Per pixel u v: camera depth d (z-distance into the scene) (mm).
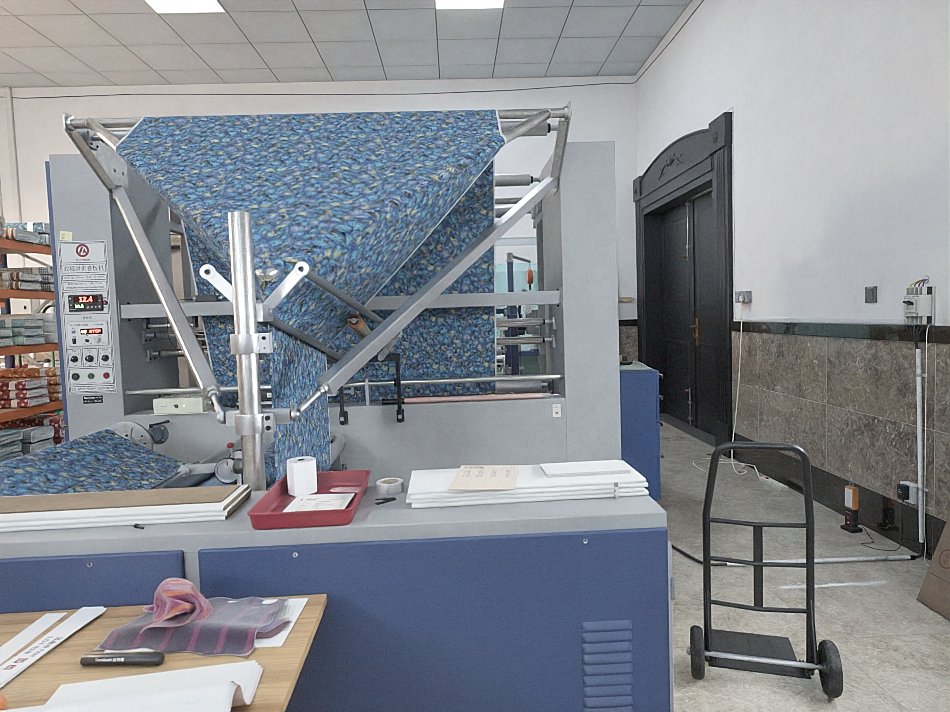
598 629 1257
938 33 2671
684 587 2611
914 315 2780
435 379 2971
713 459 1929
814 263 3647
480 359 3220
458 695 1261
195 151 2320
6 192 6765
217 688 796
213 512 1309
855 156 3245
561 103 6946
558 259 3029
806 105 3671
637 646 1270
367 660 1250
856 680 1930
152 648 1017
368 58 6266
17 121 6727
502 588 1252
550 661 1265
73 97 6736
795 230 3836
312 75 6657
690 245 5959
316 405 2282
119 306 2882
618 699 1271
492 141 2364
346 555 1235
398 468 2964
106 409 2894
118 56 6021
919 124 2797
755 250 4351
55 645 1035
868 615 2327
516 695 1266
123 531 1263
